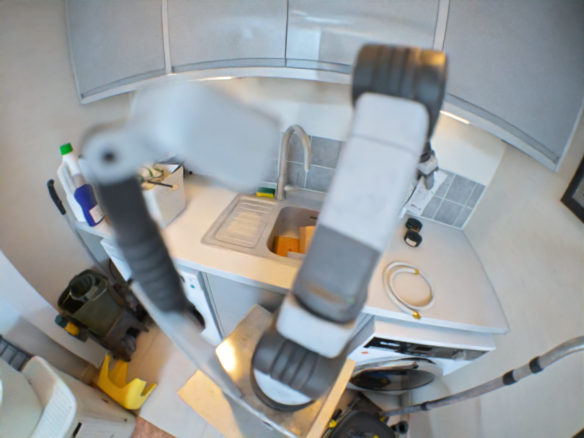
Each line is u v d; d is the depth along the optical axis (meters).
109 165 0.077
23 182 0.555
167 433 0.875
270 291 0.707
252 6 0.367
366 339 0.639
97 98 0.660
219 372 0.175
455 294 0.598
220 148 0.086
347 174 0.185
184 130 0.071
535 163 0.397
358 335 0.730
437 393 0.736
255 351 0.257
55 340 0.727
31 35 0.300
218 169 0.092
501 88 0.273
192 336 0.147
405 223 0.917
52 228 0.757
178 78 0.064
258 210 0.943
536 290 0.373
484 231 0.726
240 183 0.108
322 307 0.201
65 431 0.404
